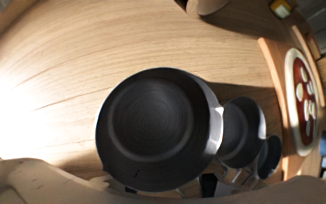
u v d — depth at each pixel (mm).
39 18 103
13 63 87
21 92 91
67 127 104
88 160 105
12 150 75
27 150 85
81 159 103
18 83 90
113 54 122
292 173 143
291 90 146
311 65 247
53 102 103
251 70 156
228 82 144
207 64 141
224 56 148
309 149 150
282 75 156
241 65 153
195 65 138
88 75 115
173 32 139
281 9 182
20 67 92
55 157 96
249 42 165
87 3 123
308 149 150
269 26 195
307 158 185
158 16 138
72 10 117
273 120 155
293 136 145
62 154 99
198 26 147
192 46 141
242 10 179
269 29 192
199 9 121
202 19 151
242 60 154
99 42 121
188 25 144
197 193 121
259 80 157
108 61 120
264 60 167
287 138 146
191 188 120
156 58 130
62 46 111
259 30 179
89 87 114
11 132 79
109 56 121
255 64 160
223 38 154
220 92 140
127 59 125
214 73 141
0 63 74
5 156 66
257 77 157
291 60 156
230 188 66
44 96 101
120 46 126
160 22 137
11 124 80
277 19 221
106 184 61
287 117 147
